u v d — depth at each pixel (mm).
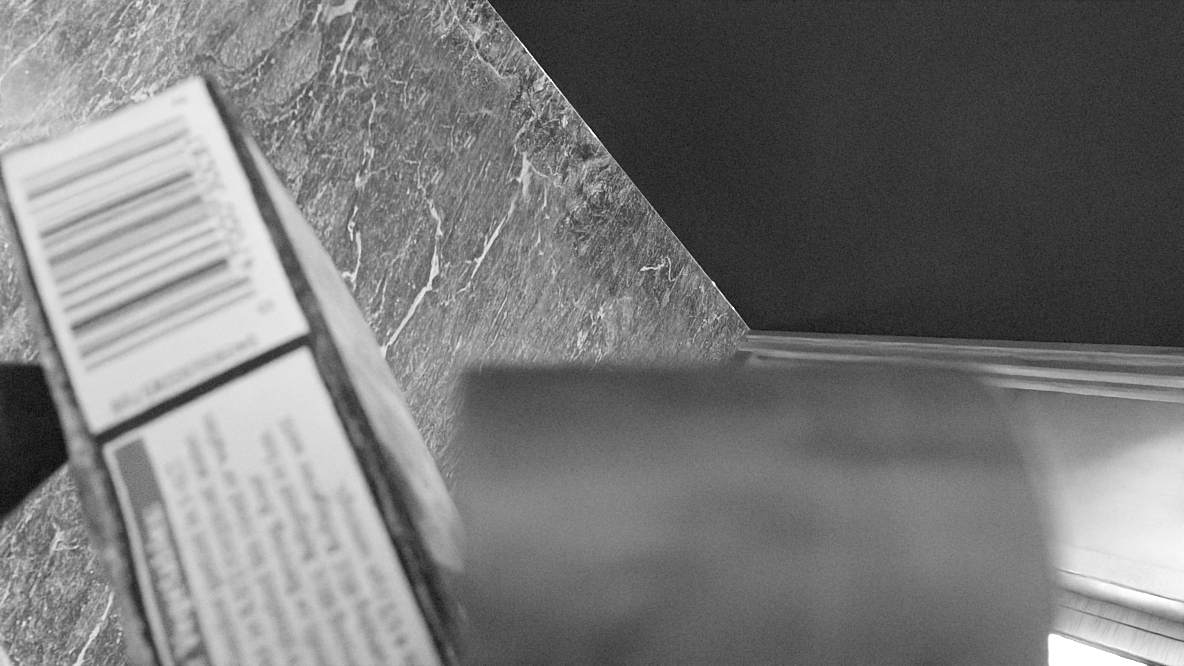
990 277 441
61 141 94
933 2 335
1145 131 325
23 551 388
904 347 526
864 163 429
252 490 82
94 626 405
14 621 387
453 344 506
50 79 386
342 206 465
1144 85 311
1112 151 340
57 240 90
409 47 483
